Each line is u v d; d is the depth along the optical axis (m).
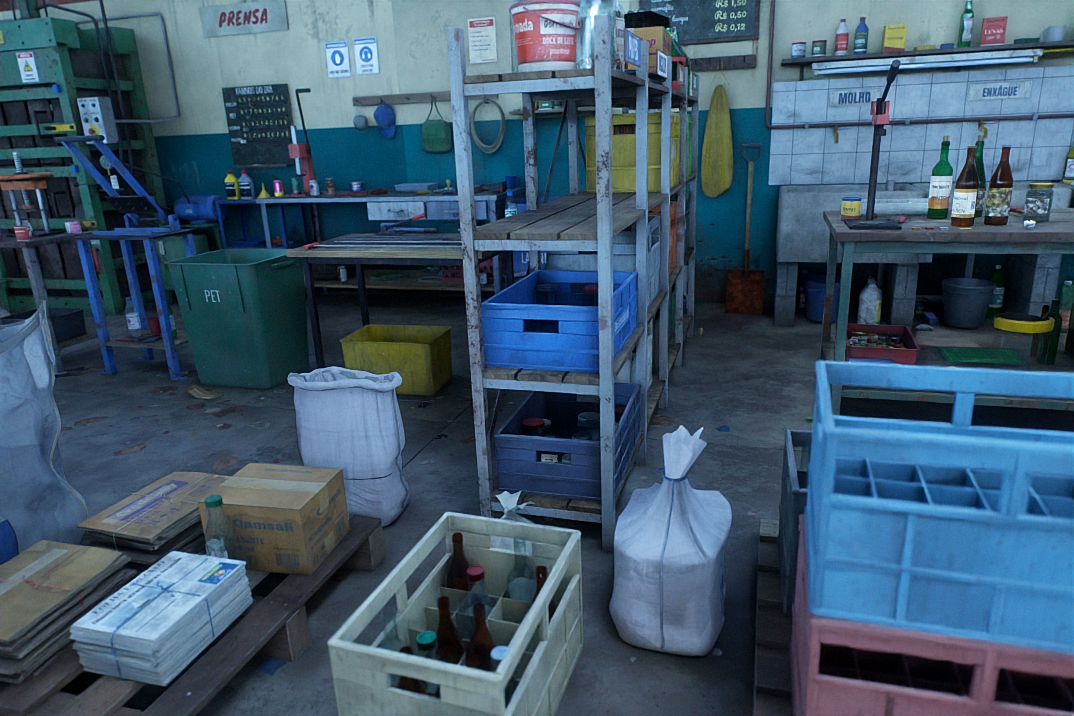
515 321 2.187
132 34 5.766
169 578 1.742
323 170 5.938
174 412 3.591
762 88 4.823
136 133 5.955
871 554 1.141
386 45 5.478
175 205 6.081
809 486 1.394
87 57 5.496
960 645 1.129
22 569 1.806
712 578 1.737
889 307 4.540
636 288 2.598
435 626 1.753
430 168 5.664
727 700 1.650
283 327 3.924
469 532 1.847
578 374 2.152
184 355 4.569
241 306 3.704
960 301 4.388
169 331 4.026
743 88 4.856
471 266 2.106
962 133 4.561
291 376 2.337
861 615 1.174
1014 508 1.051
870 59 4.403
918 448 1.071
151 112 6.253
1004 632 1.112
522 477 2.324
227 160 6.173
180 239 5.811
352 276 5.758
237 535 1.954
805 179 4.901
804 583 1.421
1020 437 1.340
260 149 6.016
